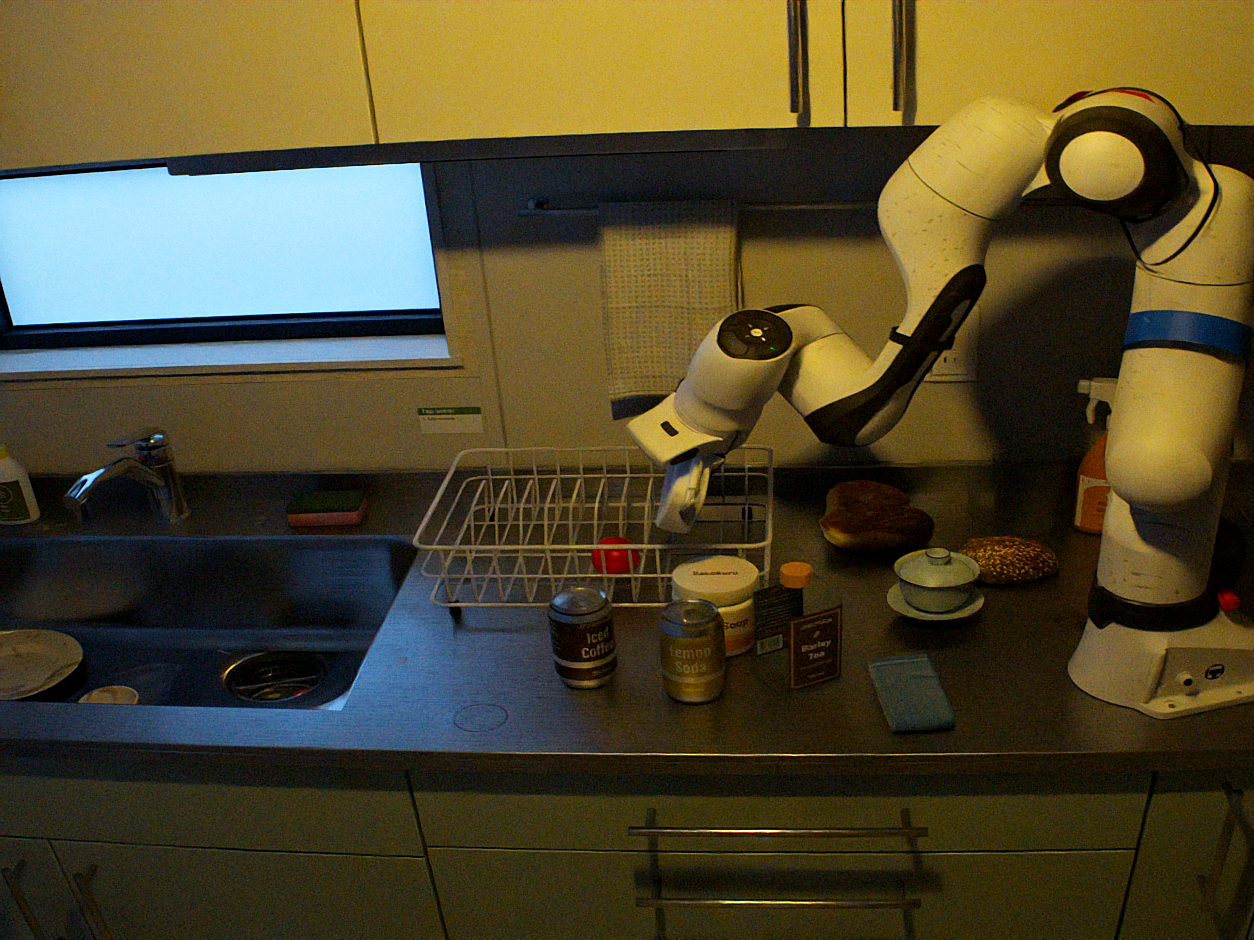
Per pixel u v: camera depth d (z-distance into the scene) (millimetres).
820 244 1756
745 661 1550
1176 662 1389
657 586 1719
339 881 1566
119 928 1656
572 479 1955
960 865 1474
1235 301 1192
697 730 1432
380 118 1368
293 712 1497
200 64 1350
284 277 1980
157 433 1903
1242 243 1165
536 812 1478
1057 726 1398
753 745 1402
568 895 1546
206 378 1935
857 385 1361
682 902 1479
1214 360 1216
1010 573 1661
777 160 1702
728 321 1343
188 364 1918
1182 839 1433
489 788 1465
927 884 1494
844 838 1464
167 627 1988
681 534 1846
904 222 1270
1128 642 1396
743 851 1492
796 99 1284
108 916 1645
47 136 1402
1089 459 1738
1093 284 1752
